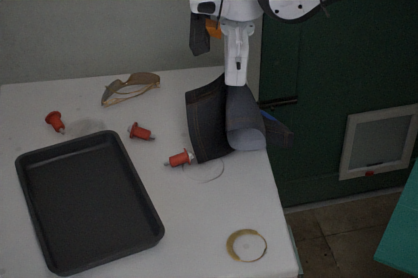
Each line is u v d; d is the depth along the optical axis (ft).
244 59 3.848
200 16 4.104
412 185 5.163
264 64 6.413
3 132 4.776
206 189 4.378
